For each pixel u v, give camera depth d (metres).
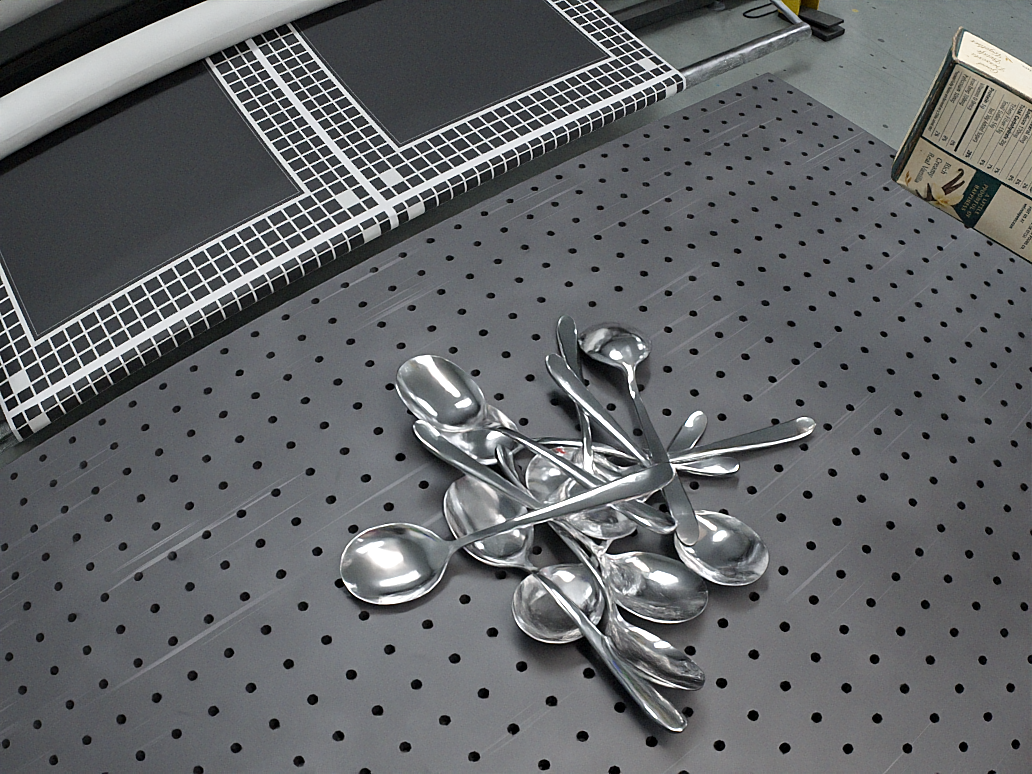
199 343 1.629
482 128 1.744
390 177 1.650
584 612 0.466
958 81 0.343
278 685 0.442
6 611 0.463
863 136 0.751
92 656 0.448
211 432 0.548
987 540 0.487
